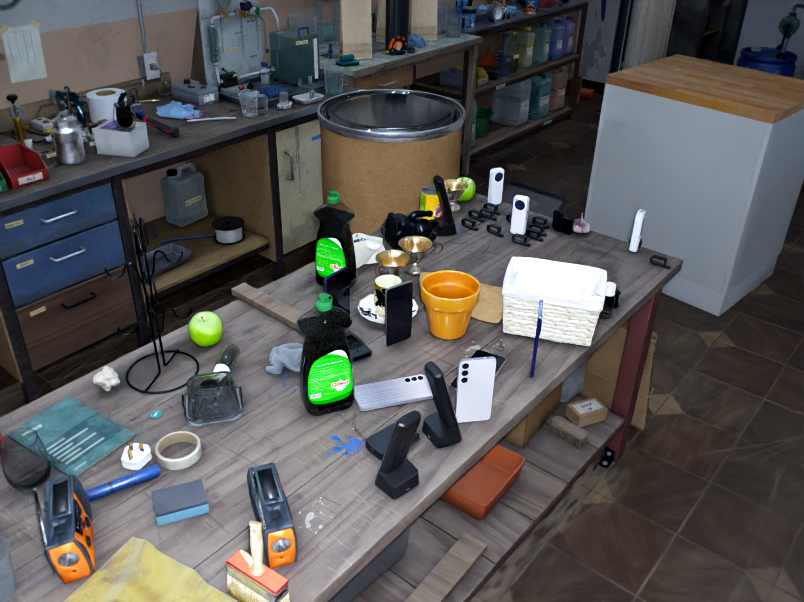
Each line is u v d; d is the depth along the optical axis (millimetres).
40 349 2673
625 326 2387
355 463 1427
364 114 2837
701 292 3357
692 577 2122
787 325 3284
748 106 2945
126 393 1596
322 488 1369
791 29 4967
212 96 3285
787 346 3142
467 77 4502
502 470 2197
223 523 1293
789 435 2655
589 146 5260
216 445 1463
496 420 1542
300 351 1685
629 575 2126
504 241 2253
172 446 1458
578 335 1756
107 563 1213
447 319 1744
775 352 3102
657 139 3254
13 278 2500
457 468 1421
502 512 2062
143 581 1181
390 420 1537
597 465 2511
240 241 3409
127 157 2698
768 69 5089
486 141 5021
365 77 3675
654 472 2486
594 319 1723
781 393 2864
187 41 3450
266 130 3151
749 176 3014
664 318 3318
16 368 2628
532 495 2118
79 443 1449
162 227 3528
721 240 3200
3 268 2462
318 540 1266
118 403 1567
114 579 1187
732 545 2223
